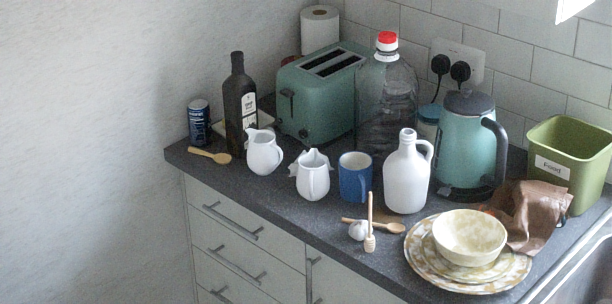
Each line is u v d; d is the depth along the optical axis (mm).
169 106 2086
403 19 2193
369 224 1700
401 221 1819
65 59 1808
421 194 1812
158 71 2021
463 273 1638
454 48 2066
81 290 2058
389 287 1667
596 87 1861
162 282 2275
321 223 1821
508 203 1854
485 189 1878
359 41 2341
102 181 1998
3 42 1682
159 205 2171
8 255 1858
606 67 1825
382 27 2258
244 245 2085
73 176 1926
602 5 1777
